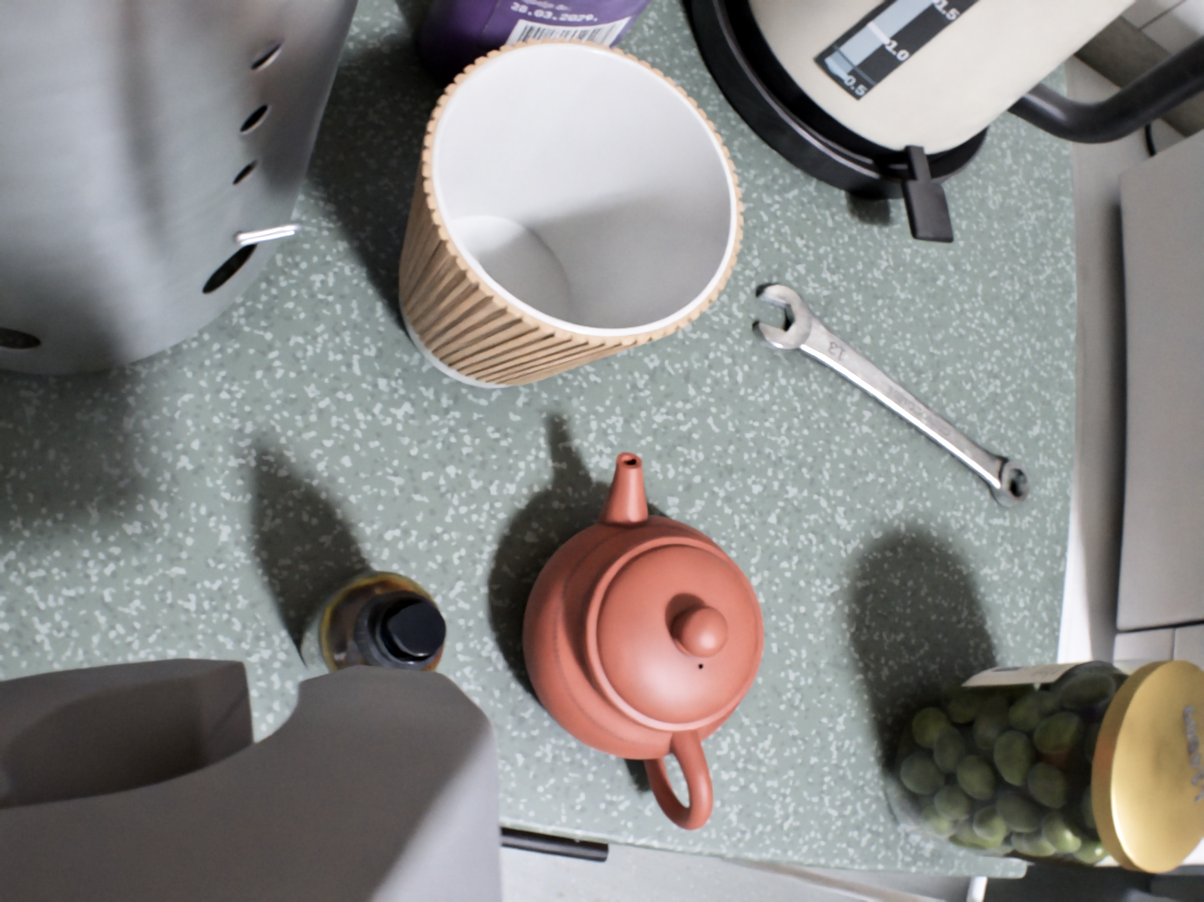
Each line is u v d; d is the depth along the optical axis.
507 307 0.285
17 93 0.161
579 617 0.344
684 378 0.430
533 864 1.245
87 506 0.330
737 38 0.464
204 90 0.199
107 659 0.322
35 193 0.201
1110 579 0.576
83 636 0.320
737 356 0.443
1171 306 0.571
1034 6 0.356
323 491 0.365
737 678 0.343
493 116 0.335
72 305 0.273
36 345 0.333
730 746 0.403
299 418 0.367
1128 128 0.452
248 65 0.203
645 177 0.355
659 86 0.323
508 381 0.370
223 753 0.146
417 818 0.088
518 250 0.409
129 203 0.227
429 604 0.262
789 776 0.410
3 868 0.069
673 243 0.350
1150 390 0.574
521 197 0.395
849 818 0.417
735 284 0.450
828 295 0.469
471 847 0.097
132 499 0.337
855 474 0.454
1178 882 1.578
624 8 0.370
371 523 0.369
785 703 0.417
